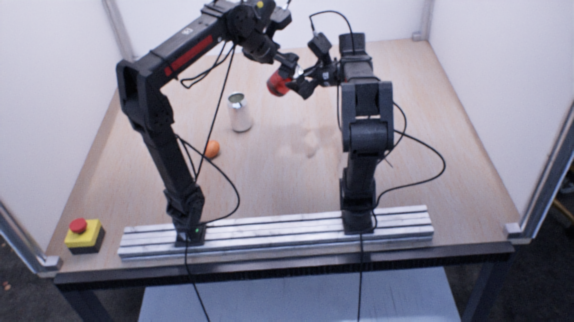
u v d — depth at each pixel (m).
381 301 1.673
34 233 1.110
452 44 1.495
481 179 1.210
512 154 1.130
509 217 1.112
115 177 1.330
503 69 1.143
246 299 1.723
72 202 1.269
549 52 0.932
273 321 1.650
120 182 1.313
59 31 1.304
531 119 1.025
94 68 1.513
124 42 1.723
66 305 2.036
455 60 1.479
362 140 0.754
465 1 1.356
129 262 1.105
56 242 1.169
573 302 1.858
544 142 0.977
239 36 0.967
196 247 1.072
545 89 0.957
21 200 1.069
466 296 1.914
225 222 1.120
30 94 1.138
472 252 1.052
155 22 1.703
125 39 1.735
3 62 1.042
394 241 1.076
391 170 1.261
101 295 2.059
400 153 1.308
